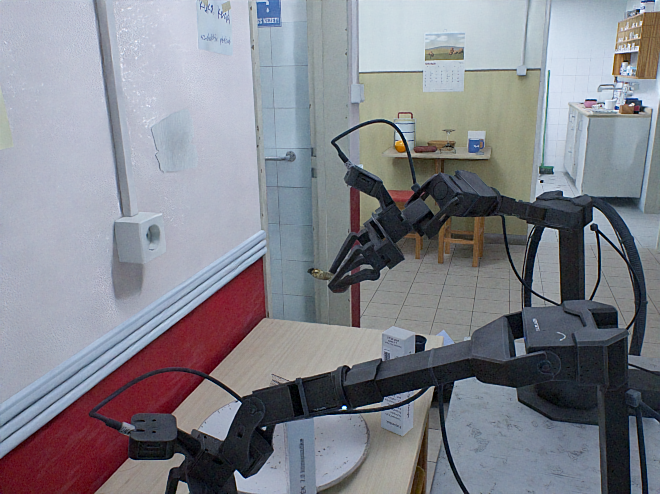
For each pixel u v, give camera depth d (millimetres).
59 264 751
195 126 1060
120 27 838
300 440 689
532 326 542
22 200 686
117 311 873
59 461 774
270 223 2349
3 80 649
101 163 817
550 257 4249
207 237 1130
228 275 1207
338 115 2058
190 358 1096
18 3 662
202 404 1026
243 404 627
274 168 2276
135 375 928
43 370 736
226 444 629
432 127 4486
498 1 4113
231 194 1220
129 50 862
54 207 736
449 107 4410
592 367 493
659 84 5196
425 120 4486
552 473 994
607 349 510
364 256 809
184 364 1076
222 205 1183
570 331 520
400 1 4291
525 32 4109
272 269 2407
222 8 1127
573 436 1092
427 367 563
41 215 716
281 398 617
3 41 646
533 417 1153
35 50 691
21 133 678
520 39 4144
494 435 1100
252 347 1233
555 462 1022
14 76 664
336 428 932
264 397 625
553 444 1070
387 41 4397
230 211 1220
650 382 1167
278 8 2093
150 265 949
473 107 4362
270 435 667
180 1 986
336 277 832
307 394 615
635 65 6227
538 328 535
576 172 6594
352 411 671
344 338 1266
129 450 601
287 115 2200
